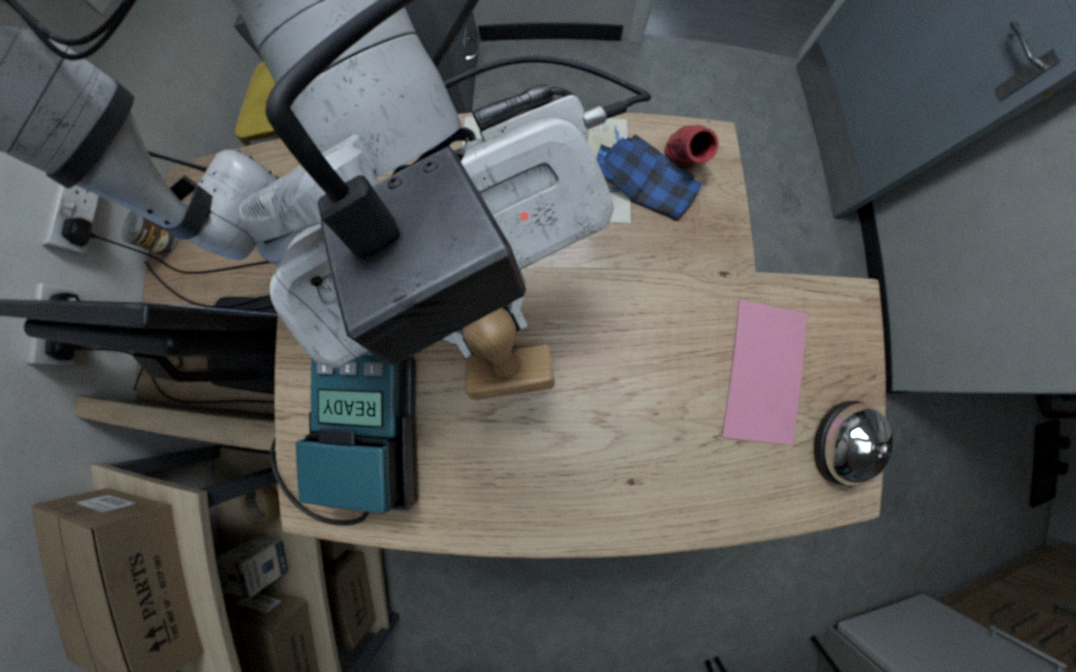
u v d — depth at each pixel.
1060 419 1.348
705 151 0.612
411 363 0.334
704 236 0.658
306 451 0.276
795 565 1.317
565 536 0.331
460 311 0.096
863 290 0.355
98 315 0.219
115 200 0.214
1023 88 0.520
